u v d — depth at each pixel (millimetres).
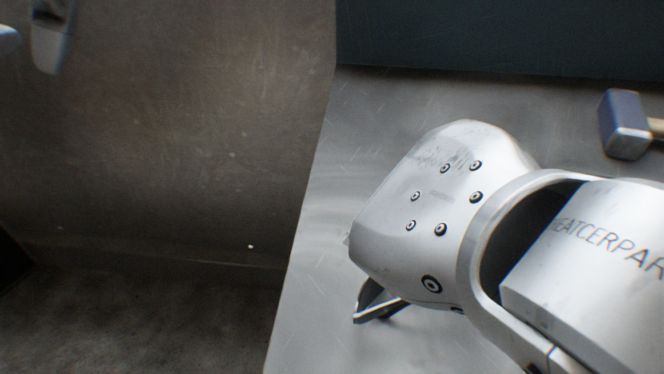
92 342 1307
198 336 1315
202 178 1143
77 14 310
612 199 101
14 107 1047
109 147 1105
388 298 396
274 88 908
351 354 361
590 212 104
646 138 488
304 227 454
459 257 133
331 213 467
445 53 639
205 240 1352
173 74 916
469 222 145
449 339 369
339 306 391
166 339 1310
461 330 374
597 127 559
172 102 971
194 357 1271
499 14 588
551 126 562
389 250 171
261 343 1297
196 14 811
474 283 127
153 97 968
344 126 568
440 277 149
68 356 1279
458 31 612
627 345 84
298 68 866
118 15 834
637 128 494
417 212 170
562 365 97
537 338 104
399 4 596
